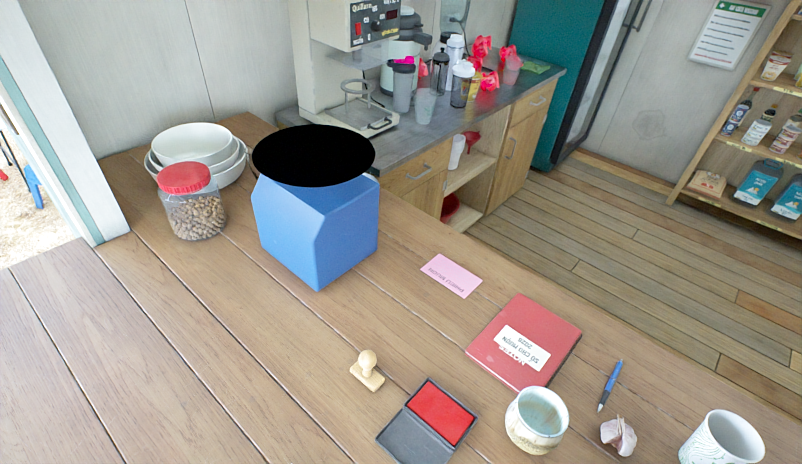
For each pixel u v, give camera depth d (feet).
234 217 3.615
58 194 2.974
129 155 4.251
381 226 3.649
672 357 2.798
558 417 2.228
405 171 5.277
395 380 2.546
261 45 4.971
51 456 2.106
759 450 2.017
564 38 8.543
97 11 3.644
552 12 8.462
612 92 10.401
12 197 8.434
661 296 7.481
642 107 10.114
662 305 7.321
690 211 9.567
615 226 8.965
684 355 6.546
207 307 2.875
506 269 3.339
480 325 2.901
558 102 9.250
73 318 2.734
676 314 7.183
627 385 2.618
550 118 9.548
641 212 9.421
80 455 2.118
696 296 7.535
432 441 2.272
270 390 2.446
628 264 8.074
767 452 2.351
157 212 3.602
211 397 2.391
